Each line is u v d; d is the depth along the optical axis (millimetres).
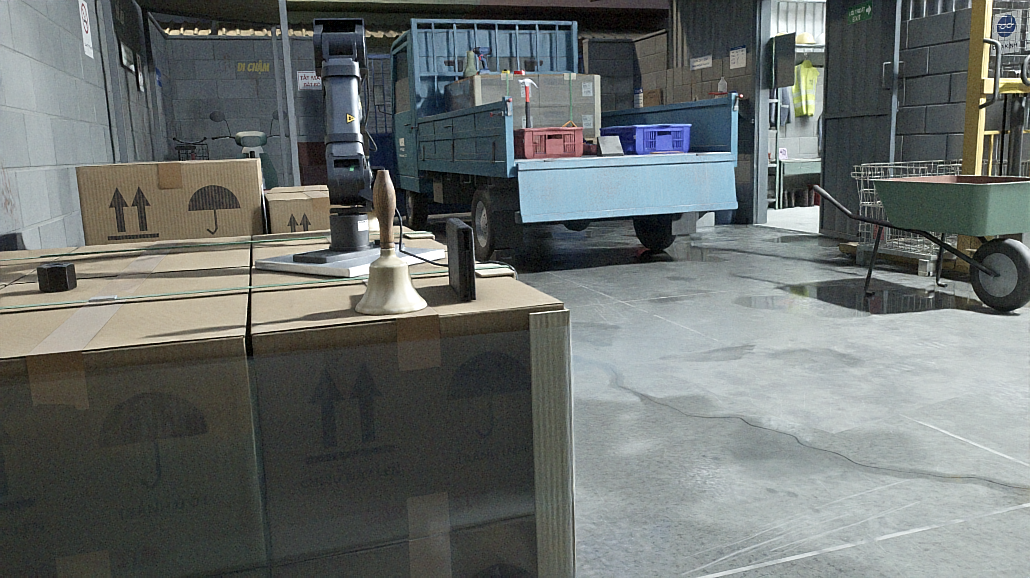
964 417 2327
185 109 8283
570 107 6496
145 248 1513
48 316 949
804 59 9342
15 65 2774
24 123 2826
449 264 1052
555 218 4794
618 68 9718
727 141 5239
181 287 1126
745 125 7651
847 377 2745
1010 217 3539
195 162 1928
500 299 960
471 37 7385
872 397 2529
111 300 1006
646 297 4269
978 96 4280
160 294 1032
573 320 3776
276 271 1246
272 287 1101
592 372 2912
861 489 1880
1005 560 1549
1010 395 2504
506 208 5275
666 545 1651
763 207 7669
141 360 791
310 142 8718
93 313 954
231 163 1924
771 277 4744
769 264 5227
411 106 7450
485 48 6386
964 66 5260
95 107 4136
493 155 4983
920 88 5621
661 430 2306
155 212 1888
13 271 1353
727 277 4795
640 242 6588
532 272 5235
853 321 3560
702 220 7617
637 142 5346
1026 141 4884
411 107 7454
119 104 4464
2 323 919
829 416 2372
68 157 3437
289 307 952
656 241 5952
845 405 2463
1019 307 3576
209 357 810
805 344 3197
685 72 8615
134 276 1241
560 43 7662
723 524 1733
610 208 4920
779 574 1528
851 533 1675
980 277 3737
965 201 3518
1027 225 3596
